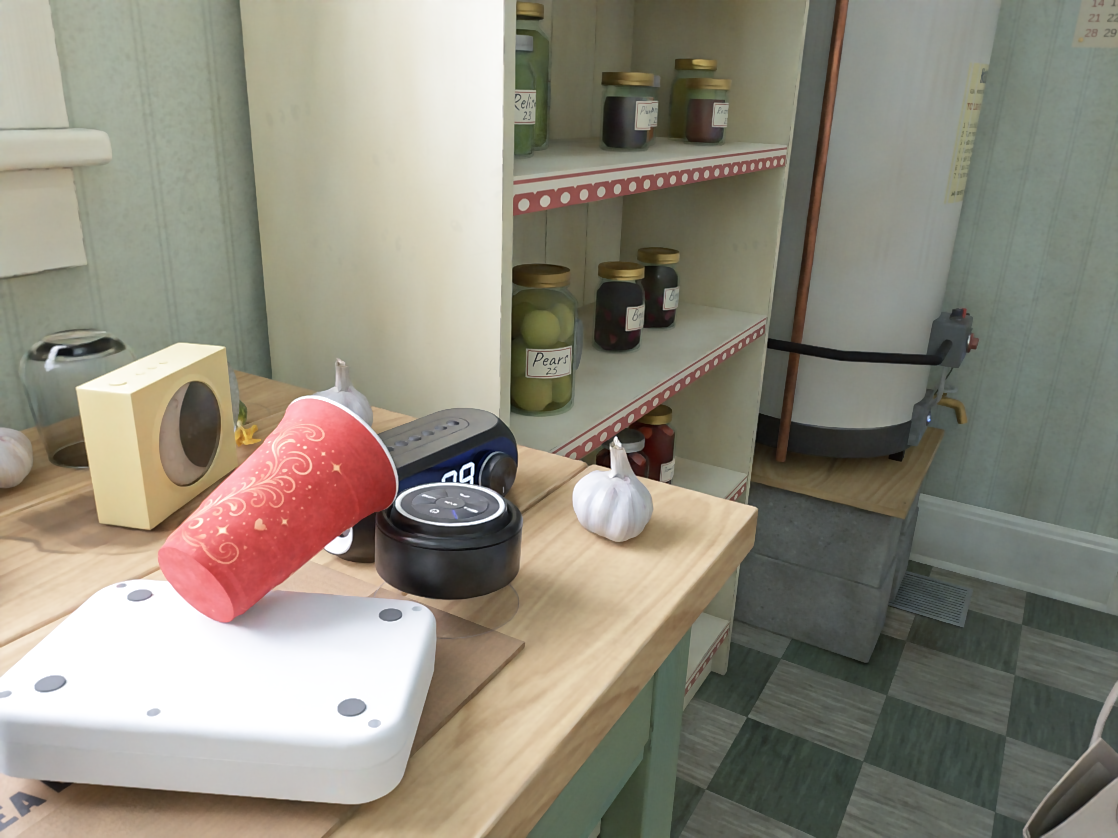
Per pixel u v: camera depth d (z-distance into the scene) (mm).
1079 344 2038
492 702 443
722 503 669
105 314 835
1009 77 1957
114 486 588
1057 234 1997
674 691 704
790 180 1726
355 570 559
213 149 900
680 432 1752
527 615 518
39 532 592
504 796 385
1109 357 2015
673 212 1625
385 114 813
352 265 889
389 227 850
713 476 1683
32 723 352
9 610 505
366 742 353
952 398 2218
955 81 1618
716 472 1702
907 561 2279
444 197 806
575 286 1573
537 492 676
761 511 1949
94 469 586
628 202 1666
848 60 1604
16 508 624
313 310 937
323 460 447
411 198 826
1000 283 2086
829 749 1669
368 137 831
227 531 410
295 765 354
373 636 425
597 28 1454
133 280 853
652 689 652
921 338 1815
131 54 804
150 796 373
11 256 732
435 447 593
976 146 2029
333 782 356
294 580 538
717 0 1476
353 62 815
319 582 537
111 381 576
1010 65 1950
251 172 948
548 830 530
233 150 922
